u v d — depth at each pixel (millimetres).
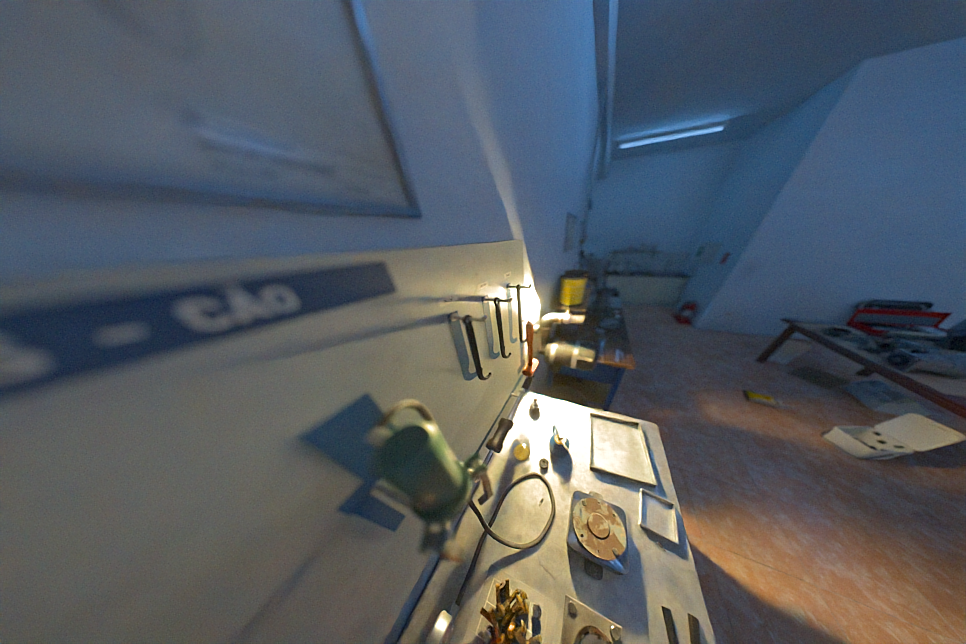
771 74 1747
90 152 103
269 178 158
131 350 113
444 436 430
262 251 164
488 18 344
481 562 547
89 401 106
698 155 3266
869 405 1771
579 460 783
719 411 1793
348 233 217
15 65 88
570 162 1117
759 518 1125
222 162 138
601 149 2539
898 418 1359
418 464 173
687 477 1325
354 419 240
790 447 1478
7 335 88
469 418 524
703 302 3240
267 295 157
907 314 1823
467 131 350
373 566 314
